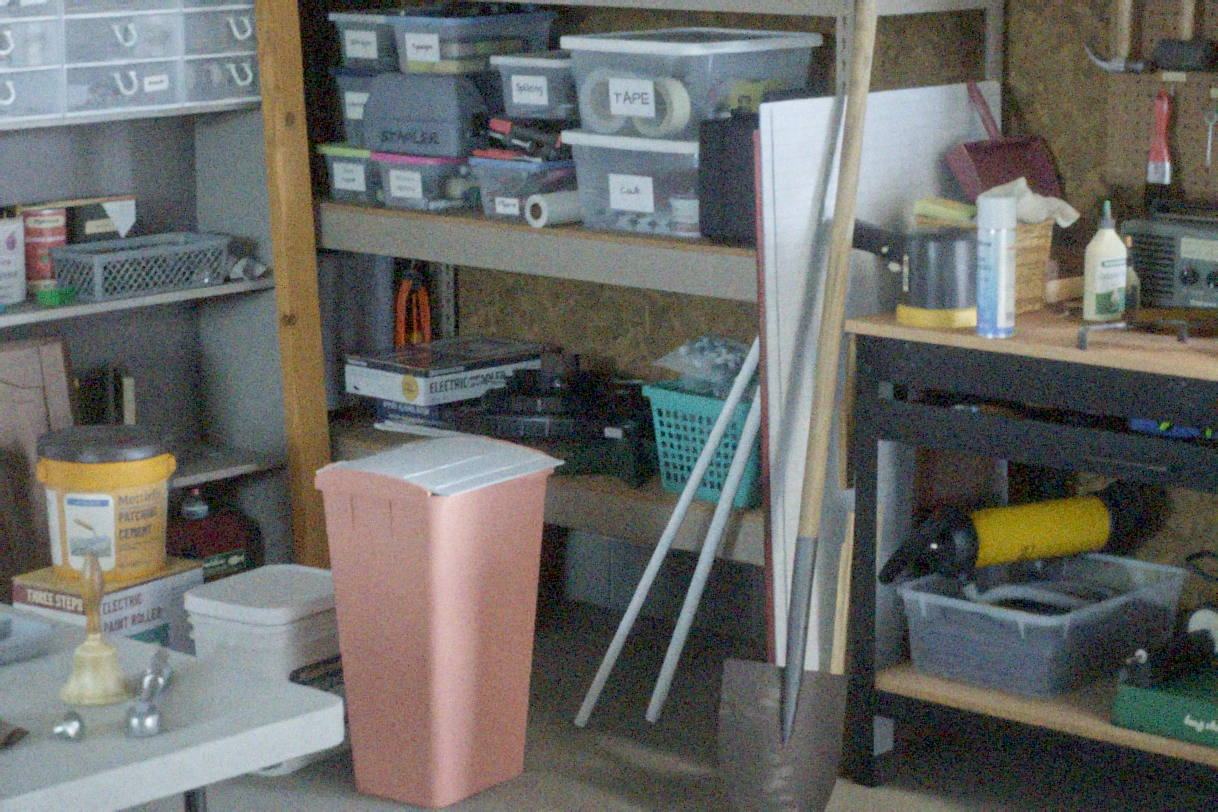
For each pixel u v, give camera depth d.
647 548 6.511
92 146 6.379
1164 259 5.300
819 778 5.108
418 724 5.201
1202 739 4.908
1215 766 4.849
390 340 6.657
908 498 5.548
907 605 5.494
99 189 6.408
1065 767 5.455
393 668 5.205
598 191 5.882
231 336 6.596
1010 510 5.445
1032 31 5.658
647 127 5.756
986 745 5.591
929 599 5.283
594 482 5.951
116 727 3.156
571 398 6.164
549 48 6.503
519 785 5.362
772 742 5.088
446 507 5.091
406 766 5.239
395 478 5.100
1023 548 5.432
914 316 5.134
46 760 3.041
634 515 5.859
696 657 6.207
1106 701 5.163
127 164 6.456
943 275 5.111
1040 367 4.970
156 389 6.593
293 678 5.398
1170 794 5.296
